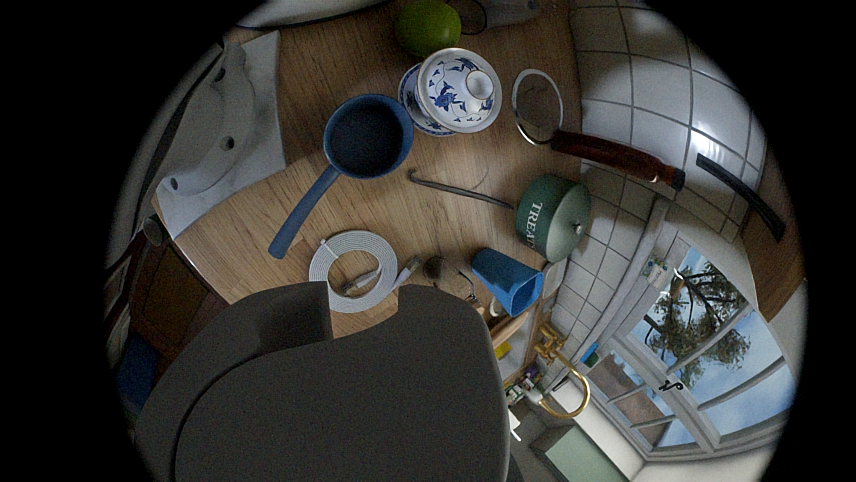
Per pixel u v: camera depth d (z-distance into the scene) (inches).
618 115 6.22
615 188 10.42
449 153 7.16
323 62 2.21
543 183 10.05
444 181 7.96
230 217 3.60
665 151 5.14
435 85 3.41
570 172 11.83
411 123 4.52
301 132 3.69
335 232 6.74
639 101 4.19
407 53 3.27
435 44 2.59
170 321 13.10
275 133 2.86
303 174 4.69
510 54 4.32
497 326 16.97
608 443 33.55
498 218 11.10
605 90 5.44
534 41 3.73
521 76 4.75
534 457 62.12
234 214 3.67
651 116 4.30
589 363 30.13
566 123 8.59
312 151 4.37
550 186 9.71
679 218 6.97
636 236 11.02
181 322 16.22
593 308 19.90
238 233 4.13
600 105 6.68
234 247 4.24
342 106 3.15
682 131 3.13
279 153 3.37
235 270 4.65
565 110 7.82
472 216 10.03
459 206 9.22
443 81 3.32
